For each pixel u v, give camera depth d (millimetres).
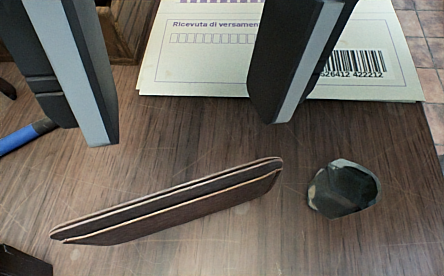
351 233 143
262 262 139
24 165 171
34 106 192
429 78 1136
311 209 150
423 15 1305
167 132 176
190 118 180
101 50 57
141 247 145
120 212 90
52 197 160
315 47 56
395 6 1342
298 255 139
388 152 162
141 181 162
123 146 173
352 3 55
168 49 203
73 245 147
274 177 118
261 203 152
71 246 147
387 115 174
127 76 200
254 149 168
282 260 139
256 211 151
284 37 61
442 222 143
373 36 200
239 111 181
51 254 146
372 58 190
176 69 195
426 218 144
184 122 179
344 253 139
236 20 215
